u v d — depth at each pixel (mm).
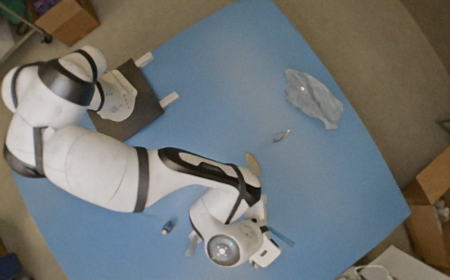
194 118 963
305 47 984
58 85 292
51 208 935
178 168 379
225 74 975
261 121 962
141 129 960
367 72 1707
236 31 988
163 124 961
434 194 1244
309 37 1722
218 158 953
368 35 1728
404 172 1655
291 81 974
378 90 1697
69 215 934
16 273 1284
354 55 1715
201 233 479
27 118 285
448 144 1670
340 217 937
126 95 863
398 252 1067
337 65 1709
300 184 946
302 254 927
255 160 934
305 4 1742
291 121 963
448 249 1351
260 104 967
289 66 978
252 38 986
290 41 985
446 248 1375
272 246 534
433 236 1275
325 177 948
